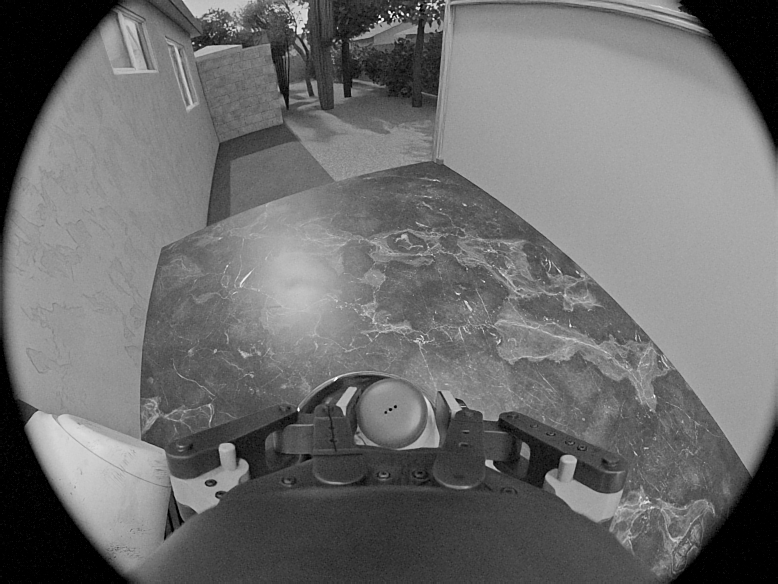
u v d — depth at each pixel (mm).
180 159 1756
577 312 592
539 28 440
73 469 83
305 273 658
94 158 572
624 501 288
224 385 448
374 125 4355
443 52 748
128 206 844
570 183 627
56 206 371
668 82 265
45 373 252
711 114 219
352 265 679
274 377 472
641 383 449
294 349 516
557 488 51
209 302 585
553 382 473
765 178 166
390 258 699
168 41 1515
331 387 294
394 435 113
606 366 488
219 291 610
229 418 405
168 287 613
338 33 4801
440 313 587
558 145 604
